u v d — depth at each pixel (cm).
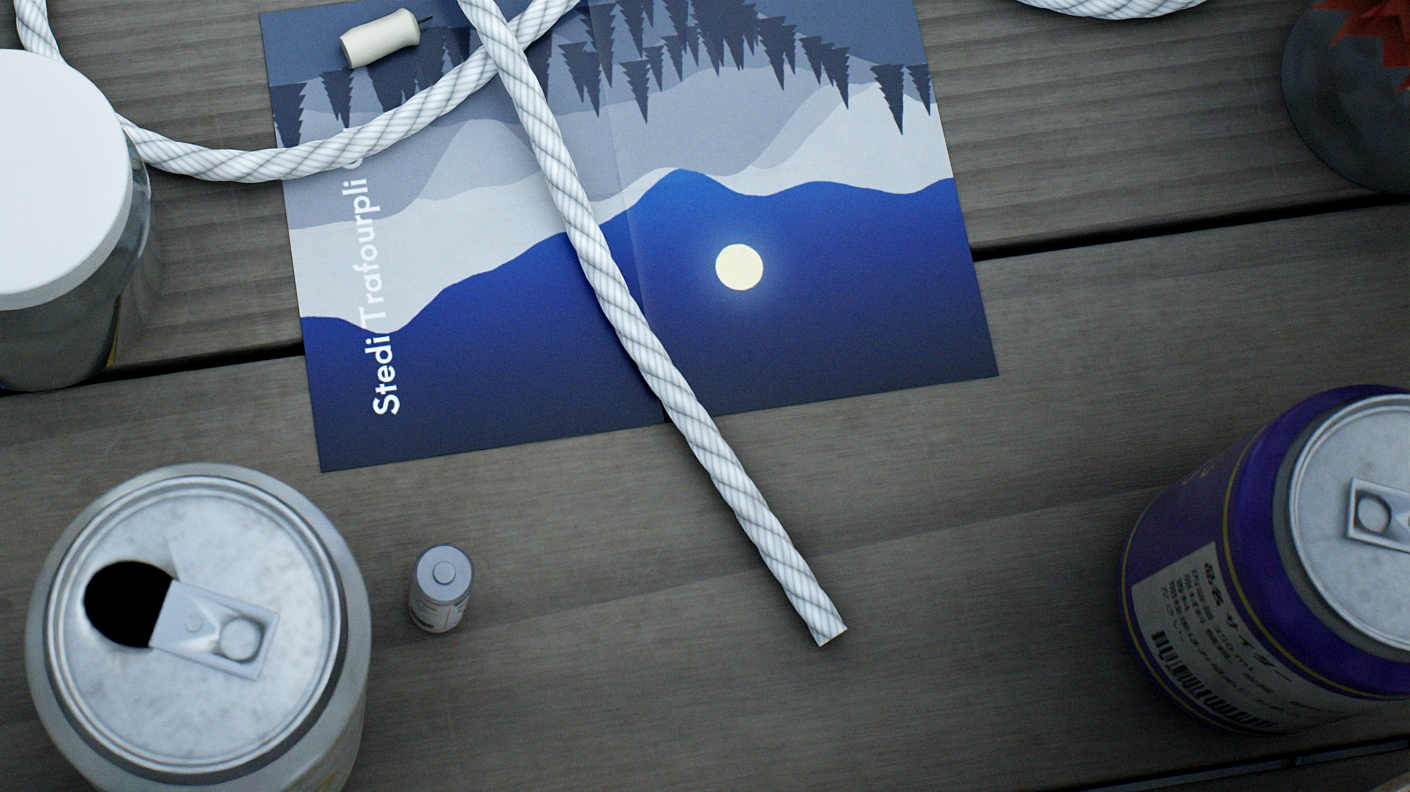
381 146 69.4
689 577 66.3
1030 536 67.1
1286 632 56.0
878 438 67.9
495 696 65.0
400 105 70.5
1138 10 71.8
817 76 71.4
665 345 68.4
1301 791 65.2
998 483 67.6
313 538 49.6
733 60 71.4
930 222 70.0
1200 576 59.2
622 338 67.9
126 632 63.9
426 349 68.1
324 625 49.4
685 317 68.7
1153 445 68.2
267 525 50.0
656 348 67.6
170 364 68.1
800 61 71.5
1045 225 70.2
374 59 70.4
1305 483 55.9
